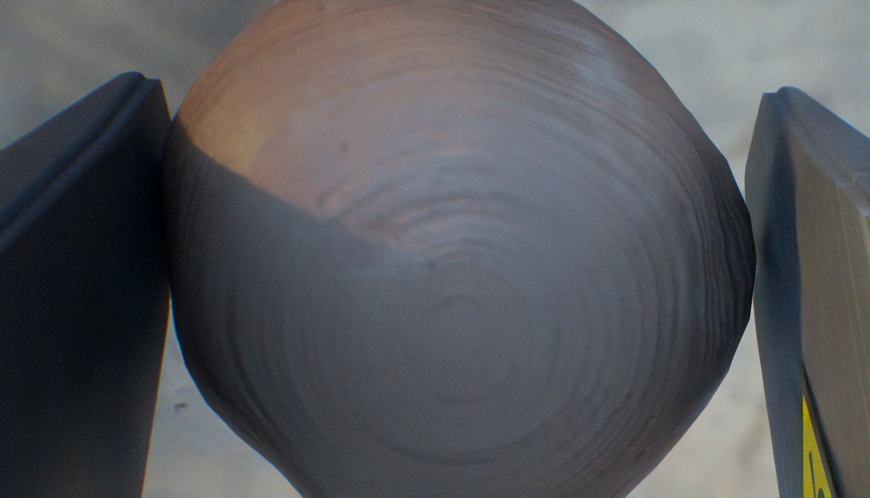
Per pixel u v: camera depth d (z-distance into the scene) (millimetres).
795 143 127
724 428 355
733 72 325
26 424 101
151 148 132
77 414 113
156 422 346
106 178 117
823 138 124
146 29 314
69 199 108
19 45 314
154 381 136
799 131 128
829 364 120
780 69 326
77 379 112
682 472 358
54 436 107
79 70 317
